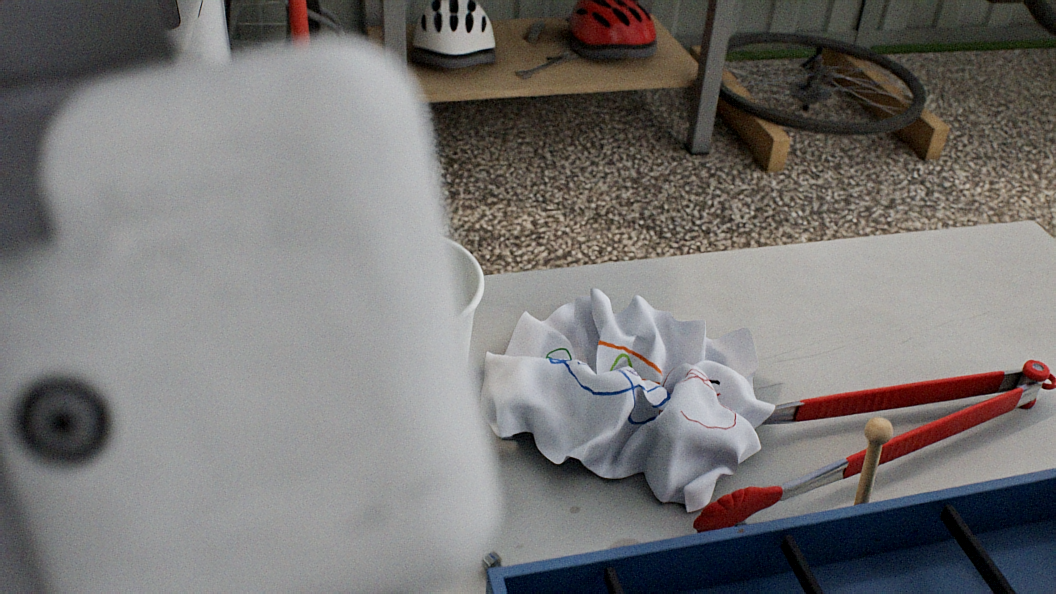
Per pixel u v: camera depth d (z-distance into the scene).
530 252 1.942
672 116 2.472
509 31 2.416
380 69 0.079
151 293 0.076
